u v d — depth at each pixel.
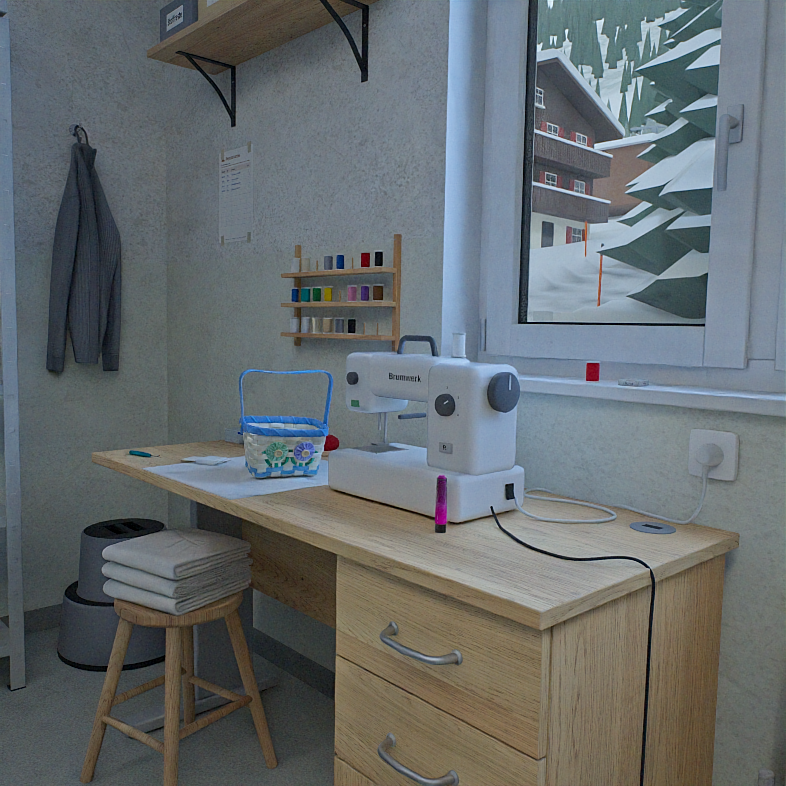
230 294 2.537
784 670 1.275
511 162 1.788
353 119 2.032
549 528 1.280
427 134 1.832
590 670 1.007
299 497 1.473
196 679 1.969
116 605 1.716
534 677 0.941
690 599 1.190
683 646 1.186
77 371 2.676
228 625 1.809
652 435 1.434
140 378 2.834
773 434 1.272
